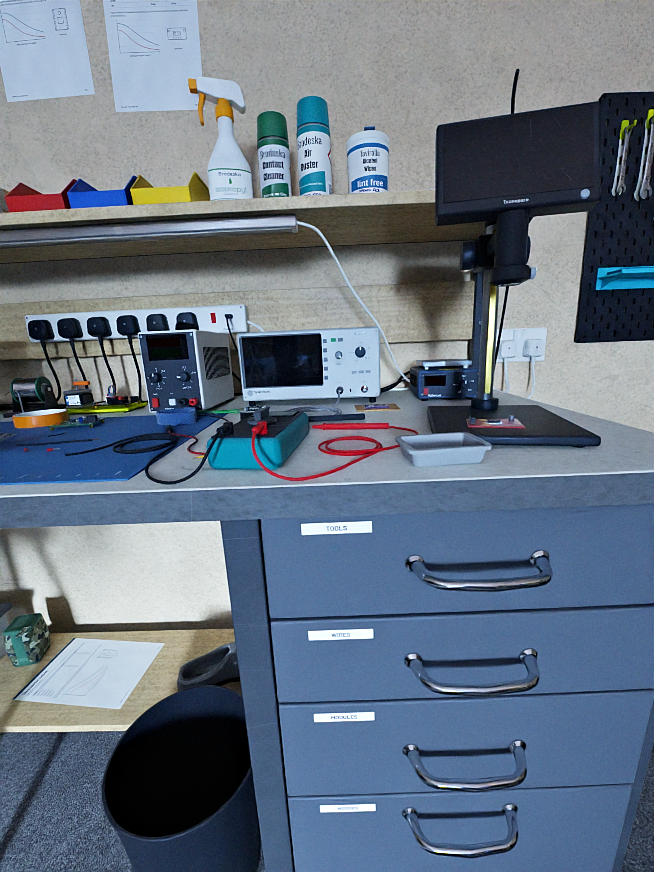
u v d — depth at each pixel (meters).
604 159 0.881
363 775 0.457
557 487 0.330
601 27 0.826
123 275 0.958
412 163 0.895
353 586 0.391
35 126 0.876
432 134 0.880
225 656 0.955
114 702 0.918
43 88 0.856
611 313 0.965
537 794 0.466
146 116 0.871
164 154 0.891
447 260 0.948
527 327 0.987
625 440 0.426
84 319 0.910
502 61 0.843
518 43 0.835
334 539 0.378
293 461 0.402
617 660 0.415
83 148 0.888
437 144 0.428
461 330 0.951
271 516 0.338
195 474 0.373
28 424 0.654
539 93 0.858
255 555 0.394
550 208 0.410
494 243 0.451
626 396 1.031
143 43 0.835
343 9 0.820
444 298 0.933
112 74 0.850
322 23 0.827
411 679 0.421
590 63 0.843
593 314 0.966
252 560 0.395
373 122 0.874
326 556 0.383
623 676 0.420
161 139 0.883
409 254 0.944
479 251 0.503
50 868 0.757
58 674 1.006
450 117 0.871
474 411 0.552
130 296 0.970
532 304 0.973
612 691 0.430
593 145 0.393
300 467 0.381
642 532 0.376
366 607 0.398
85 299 0.935
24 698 0.936
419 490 0.331
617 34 0.829
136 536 1.140
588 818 0.477
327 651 0.412
